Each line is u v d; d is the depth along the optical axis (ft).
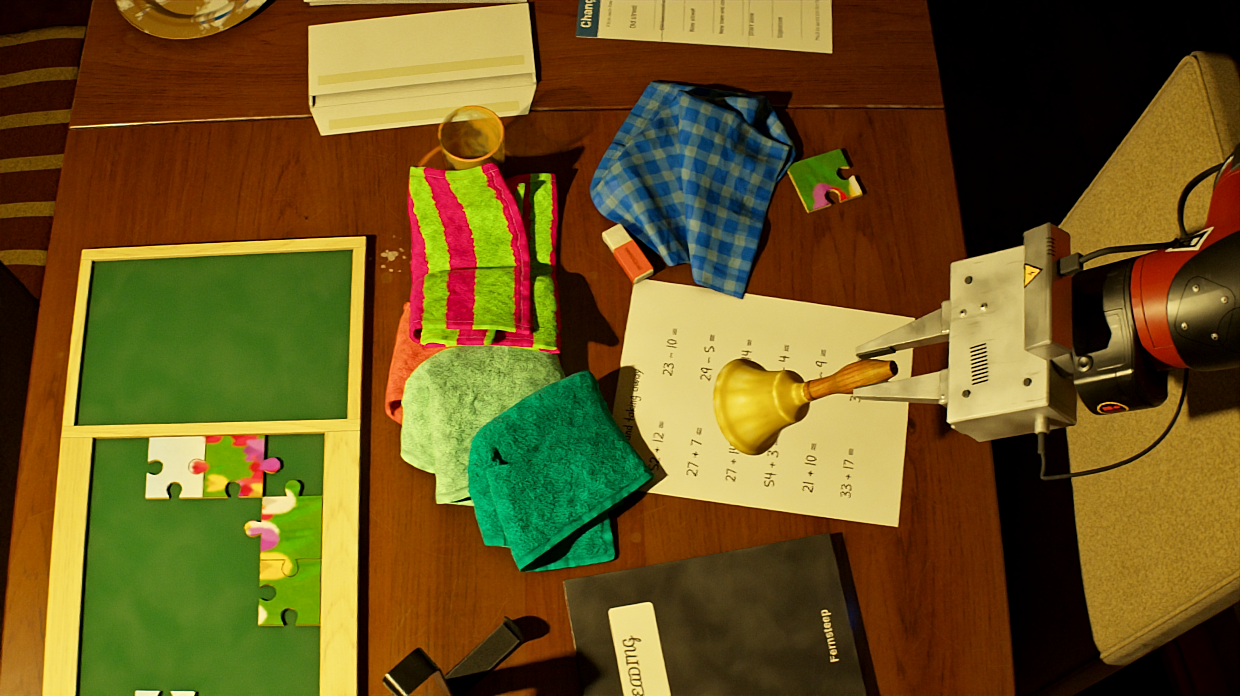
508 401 4.622
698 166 5.024
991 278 3.653
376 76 5.276
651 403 4.787
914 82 5.298
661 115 5.169
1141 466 4.412
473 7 5.428
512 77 5.295
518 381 4.641
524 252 4.945
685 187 5.015
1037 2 8.519
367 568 4.567
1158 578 4.279
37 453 4.713
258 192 5.109
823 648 4.426
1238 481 3.834
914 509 4.643
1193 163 4.135
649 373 4.829
